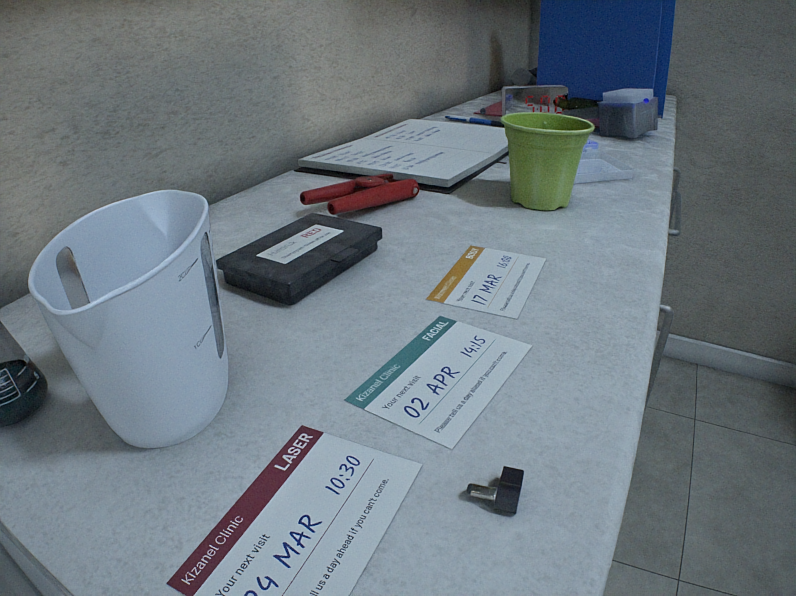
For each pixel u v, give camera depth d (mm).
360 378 288
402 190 527
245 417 261
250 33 555
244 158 601
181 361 220
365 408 266
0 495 207
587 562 184
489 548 193
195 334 227
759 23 1184
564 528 199
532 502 211
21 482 215
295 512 209
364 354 308
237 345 318
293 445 243
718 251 1537
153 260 291
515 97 889
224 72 538
